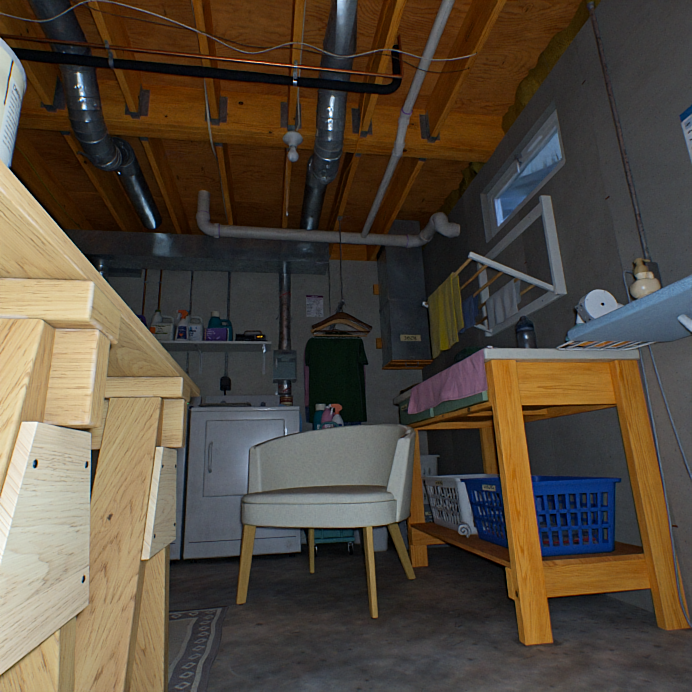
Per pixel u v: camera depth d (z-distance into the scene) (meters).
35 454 0.360
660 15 1.589
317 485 2.367
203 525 2.748
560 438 2.113
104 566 0.701
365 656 1.319
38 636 0.369
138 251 3.516
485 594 1.885
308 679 1.189
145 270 3.843
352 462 2.406
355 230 4.151
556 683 1.122
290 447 2.404
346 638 1.460
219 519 2.770
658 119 1.594
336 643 1.422
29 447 0.353
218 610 1.761
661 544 1.502
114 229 3.990
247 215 3.842
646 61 1.647
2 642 0.317
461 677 1.170
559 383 1.638
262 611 1.765
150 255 3.524
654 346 1.602
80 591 0.453
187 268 3.757
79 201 3.562
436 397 1.972
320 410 3.330
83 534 0.459
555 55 2.265
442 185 3.520
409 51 2.363
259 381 3.787
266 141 2.608
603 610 1.640
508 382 1.567
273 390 3.785
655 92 1.607
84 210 3.686
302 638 1.473
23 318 0.398
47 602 0.383
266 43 2.290
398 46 2.255
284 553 2.932
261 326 3.911
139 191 3.095
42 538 0.373
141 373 0.819
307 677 1.200
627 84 1.734
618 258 1.771
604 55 1.842
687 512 1.471
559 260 2.114
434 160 3.224
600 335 1.341
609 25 1.829
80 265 0.399
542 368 1.643
